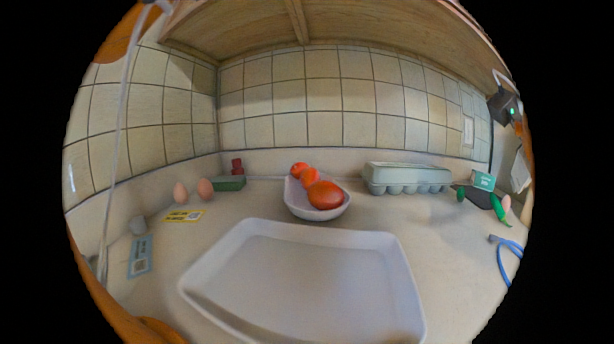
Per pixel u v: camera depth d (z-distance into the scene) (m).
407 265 0.094
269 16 0.197
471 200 0.184
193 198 0.318
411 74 0.288
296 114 0.409
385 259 0.127
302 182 0.318
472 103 0.219
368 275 0.112
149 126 0.197
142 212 0.182
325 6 0.161
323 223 0.219
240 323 0.067
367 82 0.338
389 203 0.262
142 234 0.144
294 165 0.365
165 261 0.113
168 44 0.147
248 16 0.182
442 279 0.072
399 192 0.287
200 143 0.391
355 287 0.102
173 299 0.069
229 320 0.066
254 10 0.164
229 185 0.361
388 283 0.096
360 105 0.366
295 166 0.363
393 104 0.341
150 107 0.185
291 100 0.397
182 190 0.267
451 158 0.323
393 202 0.264
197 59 0.281
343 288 0.103
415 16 0.091
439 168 0.268
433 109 0.304
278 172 0.463
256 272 0.126
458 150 0.313
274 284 0.112
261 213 0.255
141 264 0.087
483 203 0.148
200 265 0.110
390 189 0.294
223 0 0.101
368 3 0.119
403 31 0.172
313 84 0.371
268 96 0.405
